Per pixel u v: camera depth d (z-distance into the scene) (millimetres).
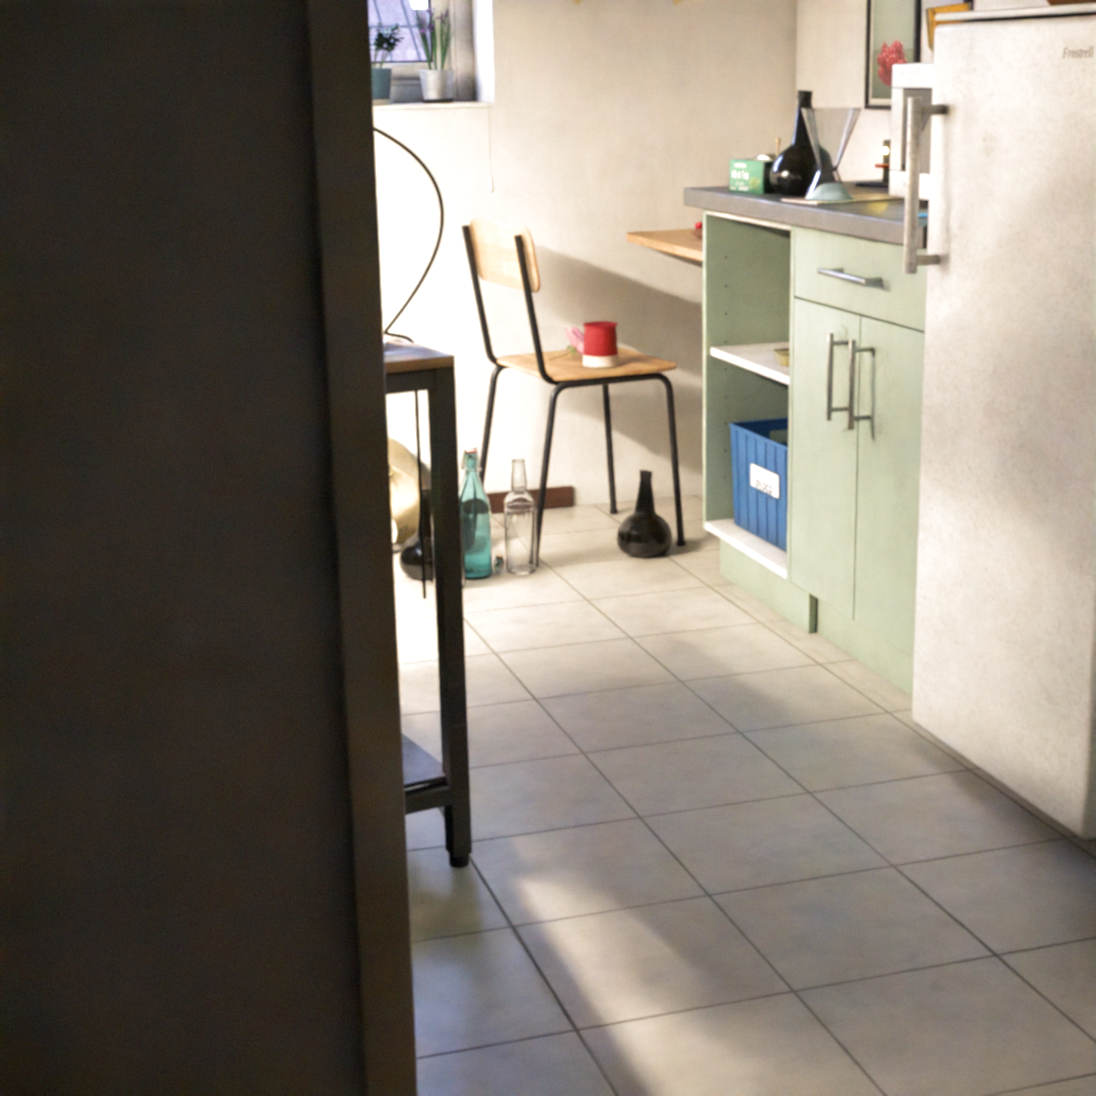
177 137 1442
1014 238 2724
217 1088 1657
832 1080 2152
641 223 4843
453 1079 2171
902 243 3086
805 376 3612
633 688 3517
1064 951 2449
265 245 1484
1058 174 2595
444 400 2543
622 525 4447
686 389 4999
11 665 1506
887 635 3372
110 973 1599
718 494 4220
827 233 3453
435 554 2617
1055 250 2621
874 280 3250
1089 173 2521
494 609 4048
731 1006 2325
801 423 3652
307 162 1477
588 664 3663
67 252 1439
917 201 2908
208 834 1594
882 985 2370
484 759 3172
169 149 1443
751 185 3821
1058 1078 2146
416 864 2759
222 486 1522
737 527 4165
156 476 1504
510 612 4023
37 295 1440
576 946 2492
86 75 1411
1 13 1382
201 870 1601
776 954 2458
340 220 1477
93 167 1429
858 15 4491
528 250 4214
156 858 1585
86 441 1480
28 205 1422
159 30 1419
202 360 1491
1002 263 2764
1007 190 2730
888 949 2465
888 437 3291
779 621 3918
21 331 1443
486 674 3616
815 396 3576
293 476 1538
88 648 1522
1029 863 2719
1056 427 2663
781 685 3516
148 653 1538
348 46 1445
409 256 4678
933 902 2600
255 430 1519
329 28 1437
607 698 3464
